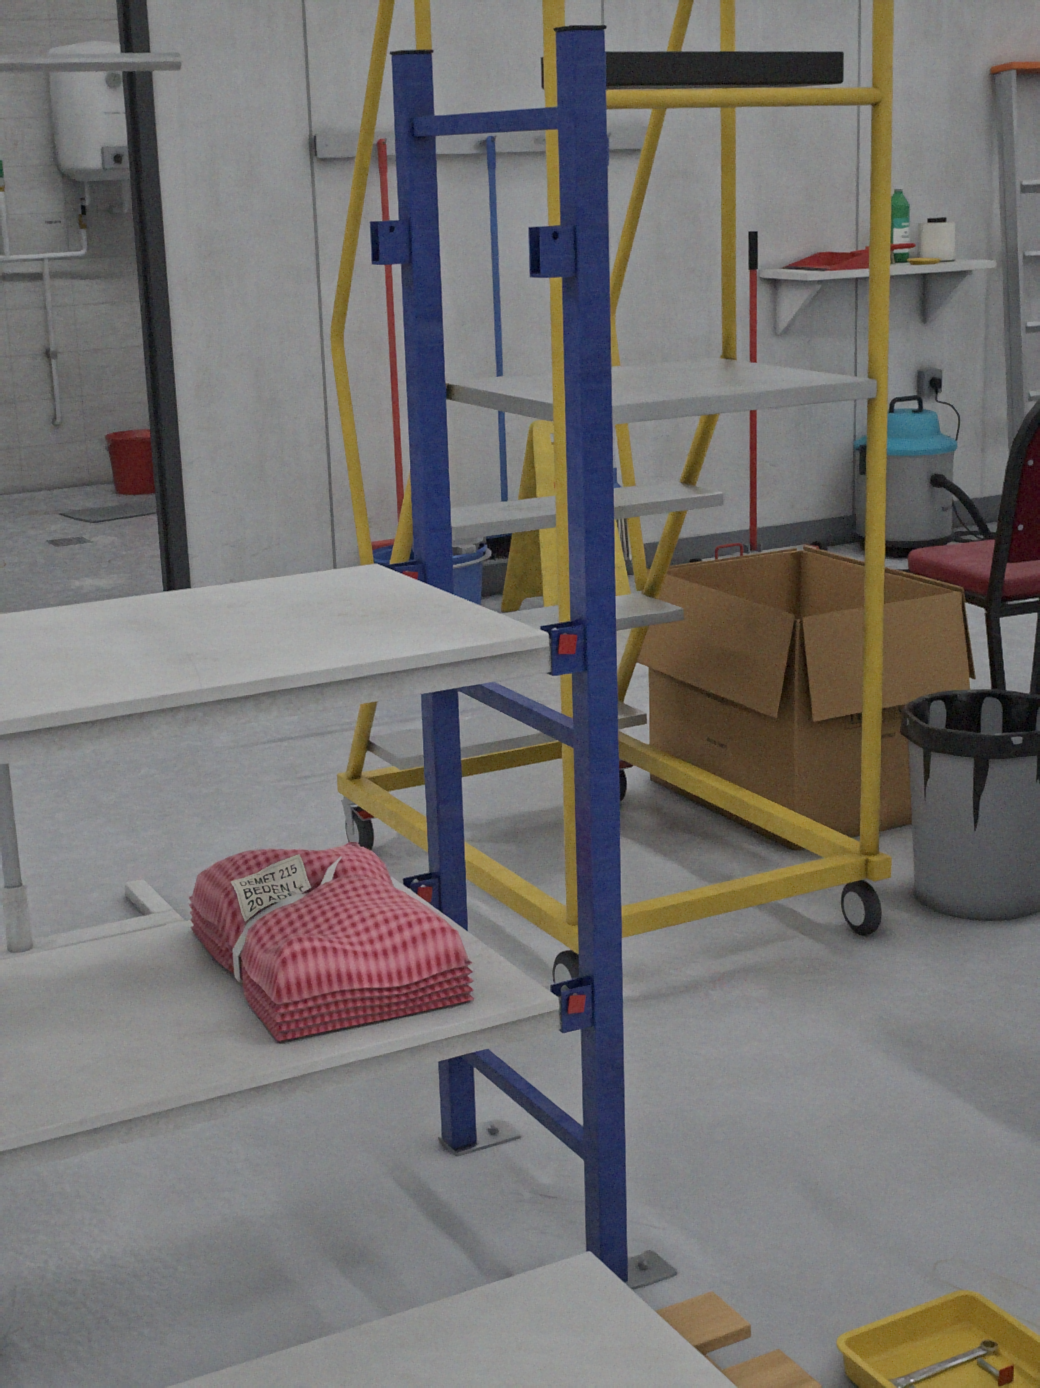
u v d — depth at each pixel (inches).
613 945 90.84
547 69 110.71
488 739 152.87
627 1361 82.50
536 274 81.87
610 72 113.50
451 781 103.87
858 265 251.35
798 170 255.92
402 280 97.50
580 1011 90.84
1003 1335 89.50
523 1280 88.74
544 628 86.59
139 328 342.22
